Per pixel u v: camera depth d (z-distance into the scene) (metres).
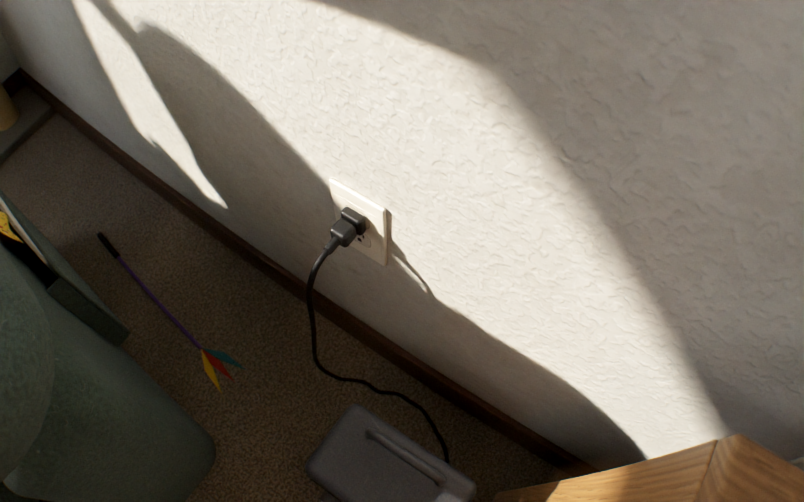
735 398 0.333
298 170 0.510
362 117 0.370
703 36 0.172
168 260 0.937
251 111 0.474
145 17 0.457
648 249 0.287
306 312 0.884
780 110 0.169
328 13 0.302
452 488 0.509
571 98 0.243
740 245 0.235
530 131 0.278
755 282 0.245
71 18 0.602
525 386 0.580
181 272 0.923
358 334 0.822
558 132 0.266
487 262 0.419
